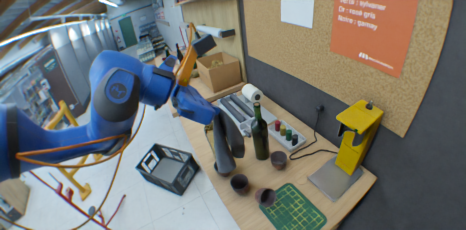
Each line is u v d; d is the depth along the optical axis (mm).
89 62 3821
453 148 408
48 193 1256
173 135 2307
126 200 1499
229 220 1446
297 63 870
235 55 1380
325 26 635
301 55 821
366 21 490
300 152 877
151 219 1381
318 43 706
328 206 656
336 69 695
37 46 3473
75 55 2832
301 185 737
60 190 679
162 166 1885
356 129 496
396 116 558
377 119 540
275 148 902
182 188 1628
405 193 637
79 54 3098
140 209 1445
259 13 916
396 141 602
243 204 676
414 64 429
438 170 476
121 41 8399
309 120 1010
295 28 766
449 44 316
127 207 1437
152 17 8992
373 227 900
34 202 1014
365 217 932
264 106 1184
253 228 599
